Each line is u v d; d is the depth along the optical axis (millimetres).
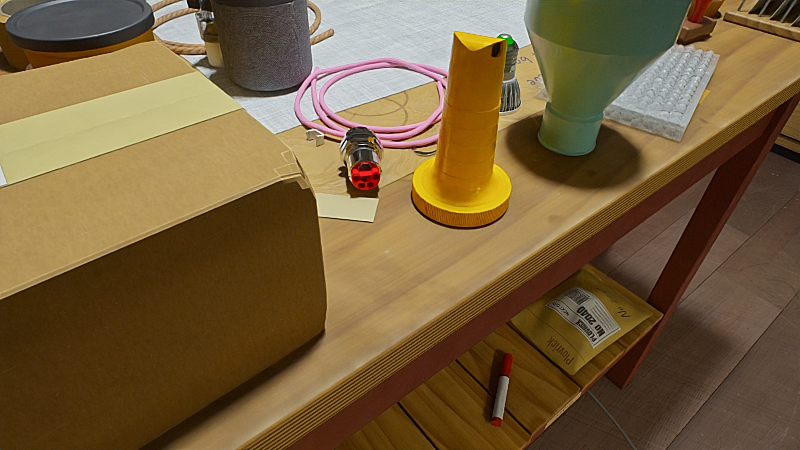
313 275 230
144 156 195
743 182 789
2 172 184
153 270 171
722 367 1250
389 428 810
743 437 1115
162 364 197
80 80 242
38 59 342
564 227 329
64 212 169
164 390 205
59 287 152
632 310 987
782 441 1111
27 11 364
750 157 766
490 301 306
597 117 378
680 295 989
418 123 415
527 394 862
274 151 200
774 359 1272
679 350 1284
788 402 1183
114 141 202
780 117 714
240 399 232
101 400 185
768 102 485
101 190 178
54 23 351
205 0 444
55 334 159
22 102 224
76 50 333
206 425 222
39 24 348
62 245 157
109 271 160
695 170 608
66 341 163
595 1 294
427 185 336
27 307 148
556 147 393
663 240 1598
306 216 207
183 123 214
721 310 1388
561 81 348
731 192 809
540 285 473
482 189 325
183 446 215
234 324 212
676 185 590
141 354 187
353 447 785
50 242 158
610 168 382
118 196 176
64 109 220
